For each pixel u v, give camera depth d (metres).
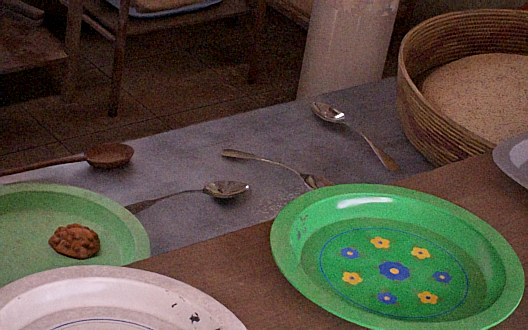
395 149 2.089
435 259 1.357
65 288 1.195
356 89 2.246
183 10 3.844
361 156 2.052
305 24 4.076
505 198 1.492
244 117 2.101
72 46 3.683
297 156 2.022
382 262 1.337
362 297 1.280
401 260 1.346
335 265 1.320
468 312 1.286
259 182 1.940
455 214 1.397
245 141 2.036
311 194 1.386
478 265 1.360
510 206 1.479
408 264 1.341
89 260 1.704
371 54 3.707
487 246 1.365
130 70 4.016
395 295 1.292
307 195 1.383
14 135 3.587
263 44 4.315
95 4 3.818
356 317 1.214
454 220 1.397
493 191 1.501
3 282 1.635
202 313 1.192
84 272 1.208
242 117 2.100
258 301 1.255
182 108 3.863
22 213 1.771
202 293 1.209
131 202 1.841
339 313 1.216
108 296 1.208
